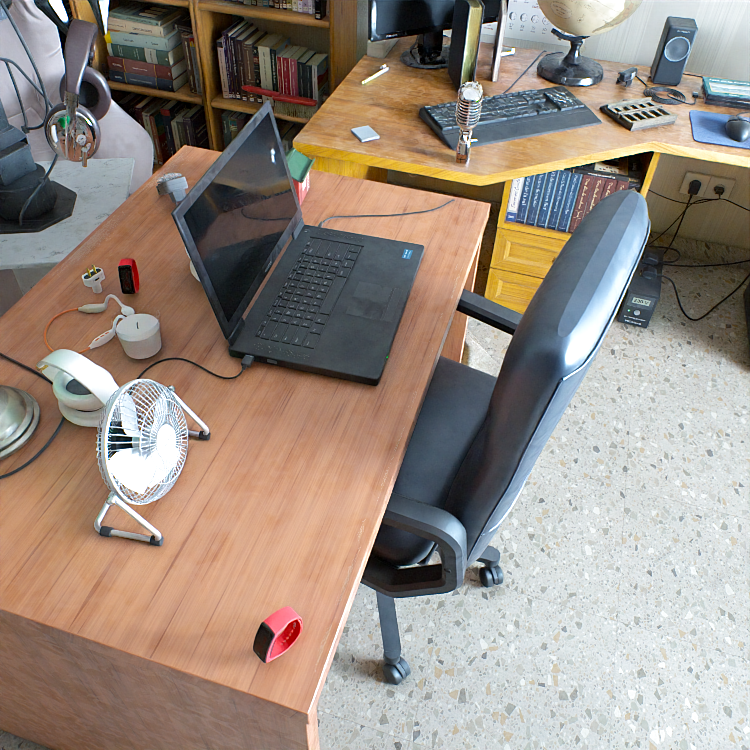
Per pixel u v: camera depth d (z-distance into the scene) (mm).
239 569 876
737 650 1596
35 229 1506
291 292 1235
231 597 849
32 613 826
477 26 1830
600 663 1563
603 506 1860
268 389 1095
